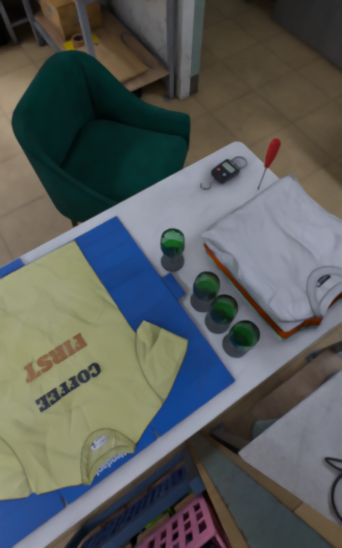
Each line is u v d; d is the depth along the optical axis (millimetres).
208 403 777
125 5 2227
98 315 857
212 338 841
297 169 2005
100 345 824
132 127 1477
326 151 2062
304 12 2415
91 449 730
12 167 2030
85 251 941
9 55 2480
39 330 842
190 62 2059
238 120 2180
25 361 808
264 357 820
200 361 809
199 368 802
